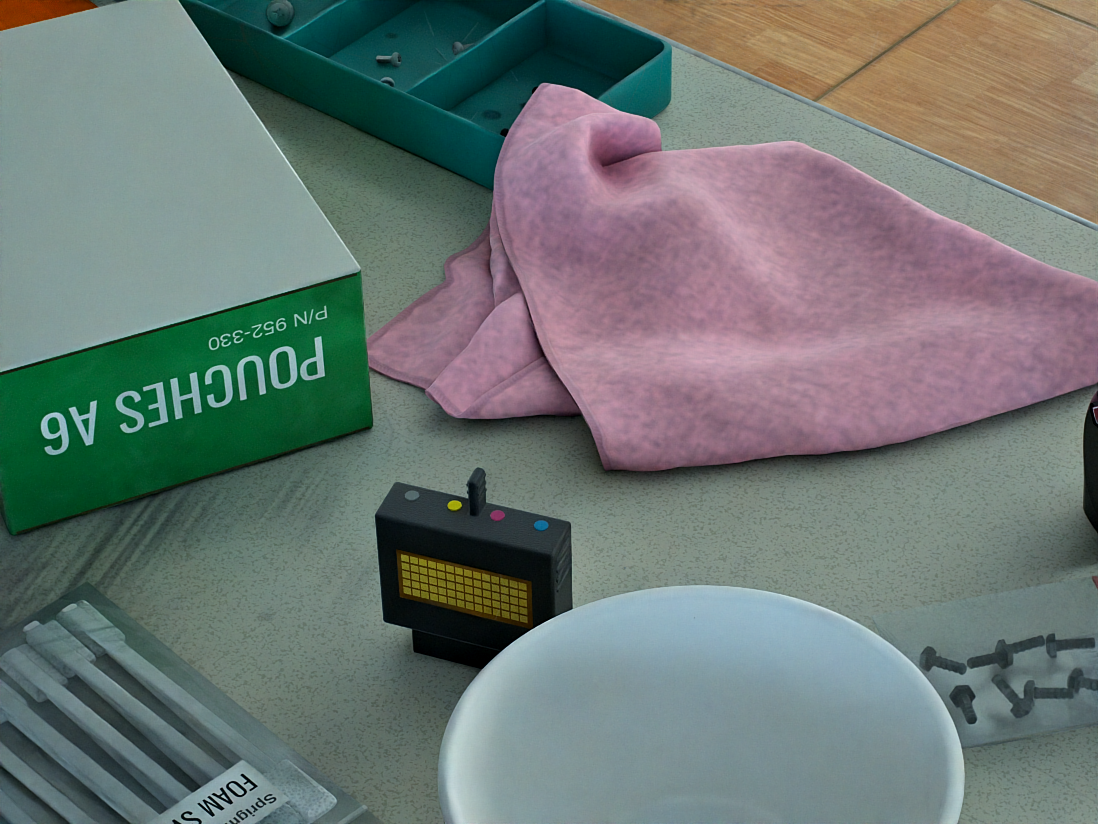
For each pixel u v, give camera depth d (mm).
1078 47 2613
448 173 1058
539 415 943
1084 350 945
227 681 845
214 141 952
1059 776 807
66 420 878
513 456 926
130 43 1004
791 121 1082
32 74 988
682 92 1100
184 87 980
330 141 1077
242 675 847
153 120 963
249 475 921
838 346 954
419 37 1129
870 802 760
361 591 875
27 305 880
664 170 1014
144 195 927
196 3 1108
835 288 988
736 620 777
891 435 920
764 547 888
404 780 811
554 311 966
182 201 924
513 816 757
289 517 904
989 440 928
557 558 805
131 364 876
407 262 1014
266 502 910
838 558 883
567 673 773
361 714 833
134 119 964
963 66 2591
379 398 952
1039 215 1029
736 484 912
